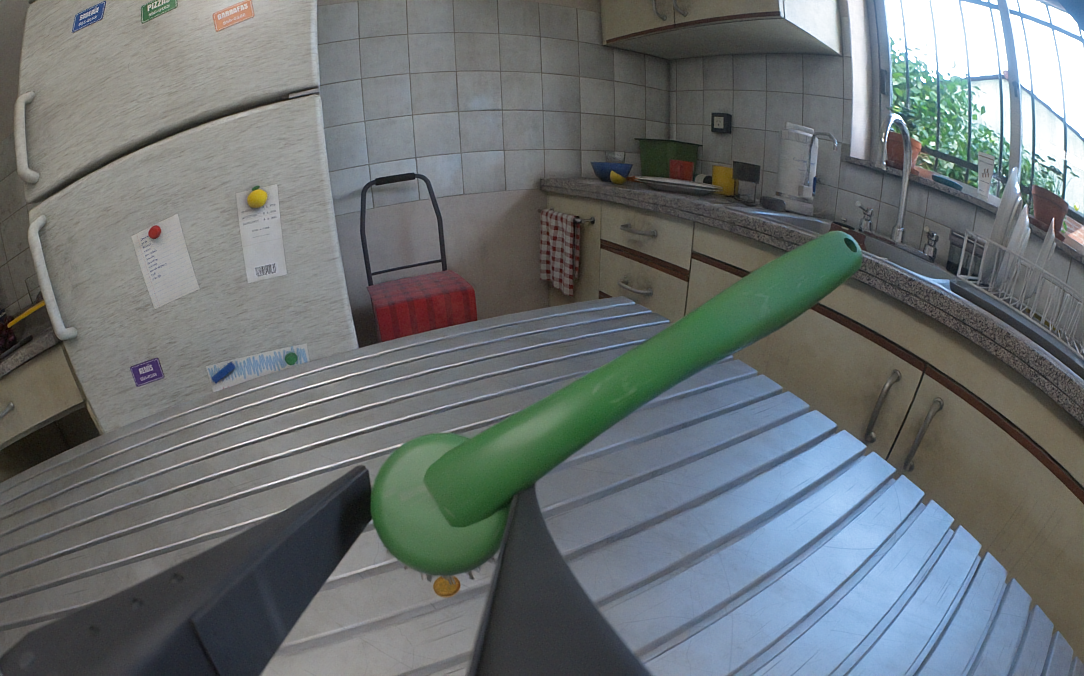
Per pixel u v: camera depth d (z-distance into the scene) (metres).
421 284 1.212
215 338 0.680
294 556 0.097
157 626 0.055
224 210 0.565
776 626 0.257
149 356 0.627
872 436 0.617
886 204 0.790
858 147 0.816
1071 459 0.249
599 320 0.685
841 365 0.655
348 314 0.781
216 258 0.604
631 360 0.126
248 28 0.381
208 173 0.512
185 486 0.398
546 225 1.391
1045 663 0.149
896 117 0.505
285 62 0.455
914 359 0.506
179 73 0.372
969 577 0.257
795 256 0.151
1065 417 0.254
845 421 0.679
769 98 0.956
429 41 0.941
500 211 1.399
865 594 0.262
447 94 1.080
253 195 0.564
